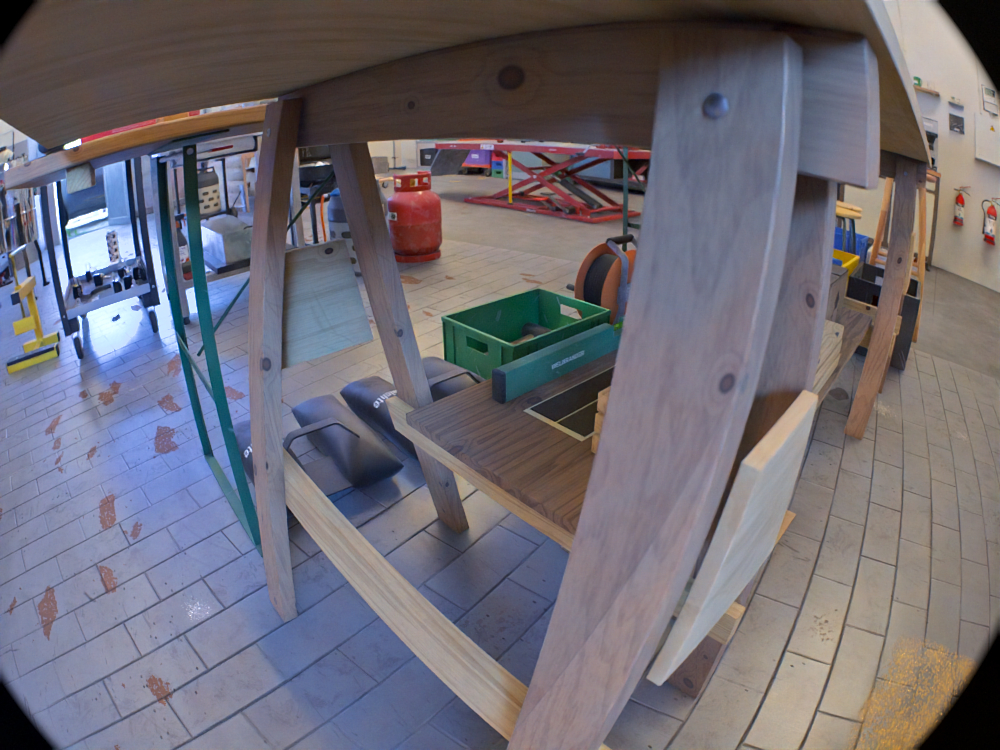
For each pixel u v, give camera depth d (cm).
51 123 27.1
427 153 764.3
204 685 61.7
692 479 22.3
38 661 53.8
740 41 17.3
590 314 163.5
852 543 84.4
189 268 211.9
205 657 66.9
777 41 16.0
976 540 73.0
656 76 23.9
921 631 58.8
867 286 155.4
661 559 23.8
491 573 88.8
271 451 66.8
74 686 52.6
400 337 75.5
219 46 22.5
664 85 20.6
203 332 74.7
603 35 25.1
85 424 130.8
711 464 21.5
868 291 155.6
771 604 75.3
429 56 36.4
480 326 165.3
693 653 56.0
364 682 67.0
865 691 52.7
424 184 280.6
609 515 26.0
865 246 259.6
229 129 64.9
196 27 17.2
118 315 226.6
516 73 30.9
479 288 234.4
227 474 113.5
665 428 23.1
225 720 56.7
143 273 204.2
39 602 66.7
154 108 41.1
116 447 120.6
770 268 19.1
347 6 19.6
